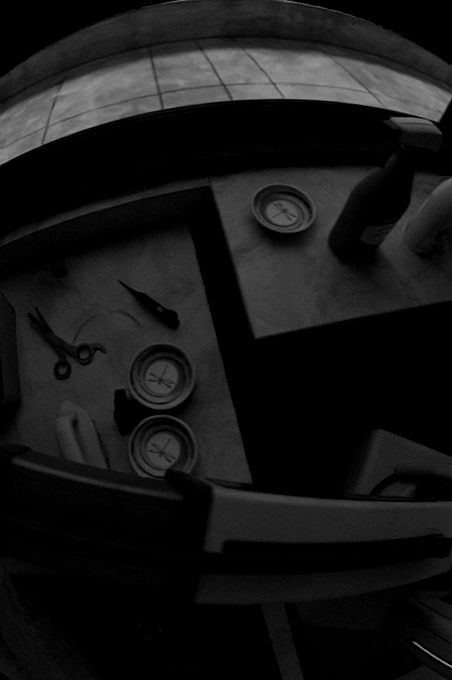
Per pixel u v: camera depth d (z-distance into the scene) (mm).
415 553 262
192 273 560
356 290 488
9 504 193
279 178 522
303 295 481
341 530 269
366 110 461
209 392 524
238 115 455
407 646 357
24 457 212
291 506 256
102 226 536
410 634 373
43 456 250
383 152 283
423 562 303
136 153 481
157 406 495
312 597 252
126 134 439
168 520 231
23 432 494
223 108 434
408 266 504
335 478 691
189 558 197
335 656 1197
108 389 516
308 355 1466
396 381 1468
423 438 1425
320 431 1359
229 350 1451
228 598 229
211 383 527
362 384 1456
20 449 231
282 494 272
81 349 525
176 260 563
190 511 228
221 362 534
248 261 486
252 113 455
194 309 548
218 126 473
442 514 319
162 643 641
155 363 519
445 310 1091
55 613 524
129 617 651
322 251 498
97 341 529
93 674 500
